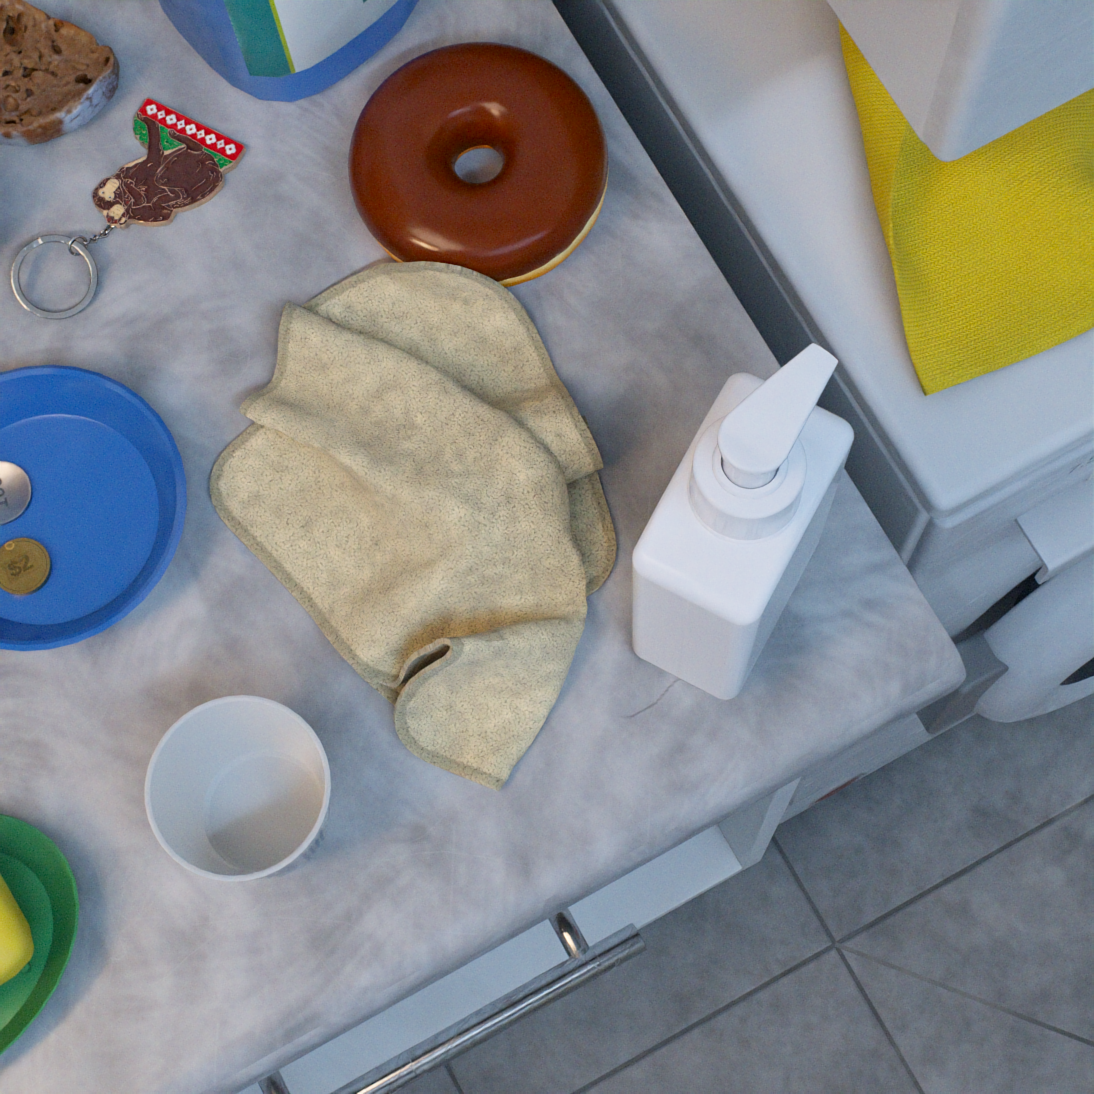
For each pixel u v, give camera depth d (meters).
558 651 0.698
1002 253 0.804
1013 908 1.571
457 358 0.747
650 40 0.841
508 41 0.786
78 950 0.692
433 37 0.787
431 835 0.700
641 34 0.843
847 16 0.616
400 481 0.703
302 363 0.738
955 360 0.790
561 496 0.708
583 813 0.700
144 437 0.732
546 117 0.739
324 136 0.777
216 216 0.769
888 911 1.573
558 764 0.706
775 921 1.574
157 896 0.697
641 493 0.733
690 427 0.739
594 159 0.739
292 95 0.772
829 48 0.837
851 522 0.727
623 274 0.757
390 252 0.741
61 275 0.764
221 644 0.721
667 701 0.711
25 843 0.692
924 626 0.715
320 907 0.694
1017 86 0.579
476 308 0.747
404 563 0.712
